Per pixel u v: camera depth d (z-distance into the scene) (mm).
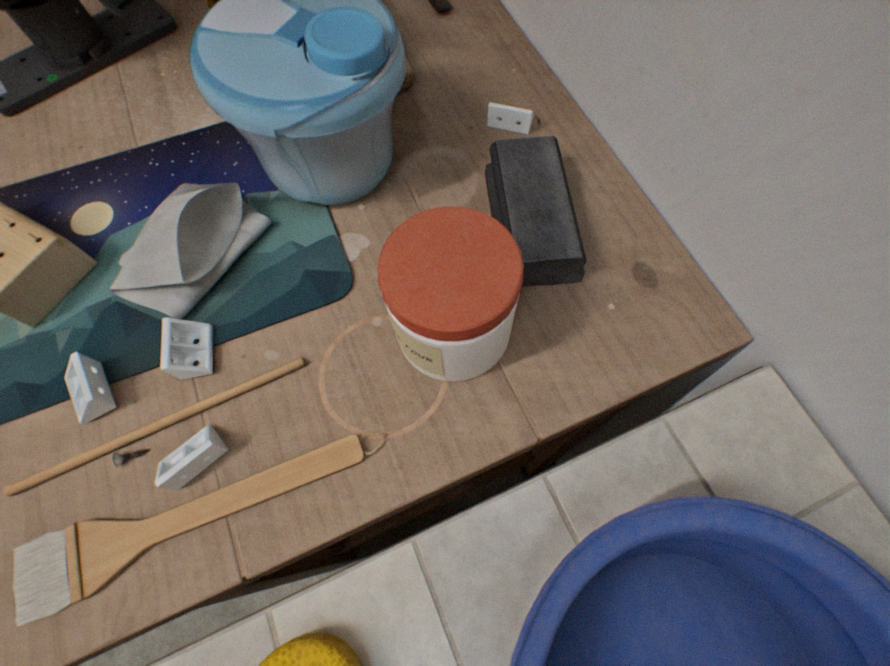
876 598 230
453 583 309
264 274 396
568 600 231
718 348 373
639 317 384
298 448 343
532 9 493
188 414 347
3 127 465
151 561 315
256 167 441
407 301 278
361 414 353
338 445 337
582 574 235
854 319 296
